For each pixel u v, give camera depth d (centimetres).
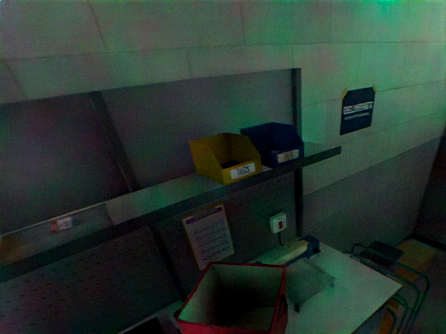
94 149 69.4
